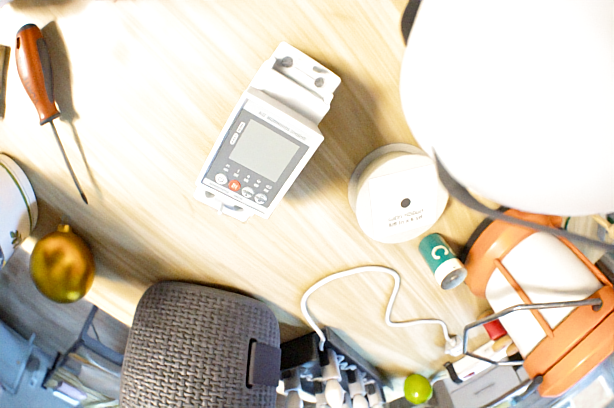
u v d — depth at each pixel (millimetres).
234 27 134
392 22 140
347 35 143
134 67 136
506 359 1114
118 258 213
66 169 162
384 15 137
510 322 182
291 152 109
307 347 278
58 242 158
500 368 1105
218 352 196
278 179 114
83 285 170
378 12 136
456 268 192
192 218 199
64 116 141
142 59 135
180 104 154
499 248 207
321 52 148
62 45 115
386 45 148
